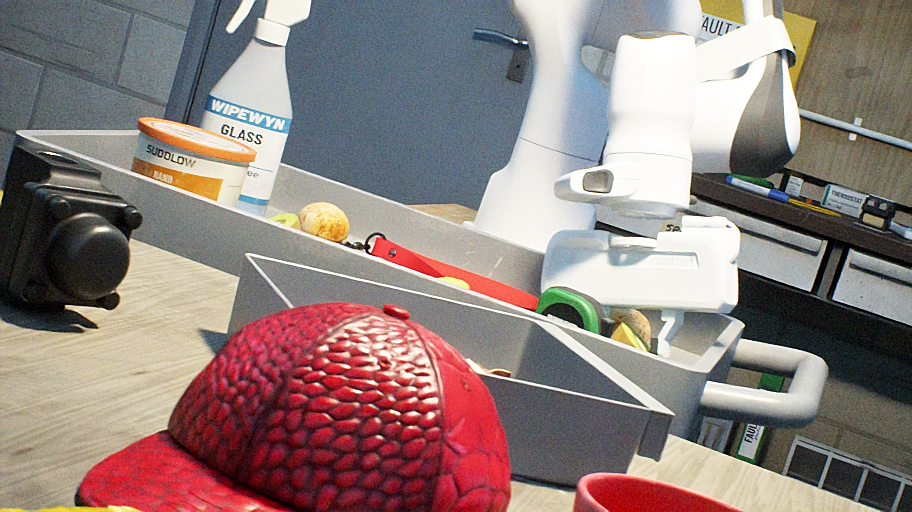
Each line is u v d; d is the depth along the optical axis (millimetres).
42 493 824
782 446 3941
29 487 827
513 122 4076
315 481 839
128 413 990
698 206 3438
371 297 1270
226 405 869
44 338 1094
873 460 3887
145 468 856
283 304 1111
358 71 4173
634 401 1147
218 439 862
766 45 1699
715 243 1599
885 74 3763
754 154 1679
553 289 1587
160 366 1111
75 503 824
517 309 1495
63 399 980
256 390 862
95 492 825
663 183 1624
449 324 1296
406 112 4147
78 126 4372
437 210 2333
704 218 1623
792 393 1519
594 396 1107
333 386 854
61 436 915
